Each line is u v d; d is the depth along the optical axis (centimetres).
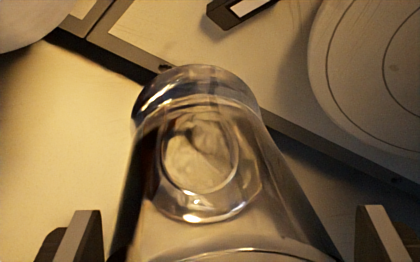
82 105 63.4
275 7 57.6
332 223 75.3
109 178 61.2
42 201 56.3
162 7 58.1
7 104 58.8
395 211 82.8
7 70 60.5
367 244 19.2
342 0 52.1
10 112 58.6
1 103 58.5
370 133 64.7
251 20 58.9
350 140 71.4
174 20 59.3
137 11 58.6
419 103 61.0
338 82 59.4
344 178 80.2
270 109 68.1
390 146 66.2
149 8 58.3
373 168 75.1
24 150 57.6
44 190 56.9
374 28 54.2
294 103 67.2
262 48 61.4
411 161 73.8
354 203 79.1
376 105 61.5
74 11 58.9
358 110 62.2
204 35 60.5
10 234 53.4
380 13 53.0
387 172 75.6
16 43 28.4
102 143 62.6
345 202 78.3
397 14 53.0
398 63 57.2
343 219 76.7
